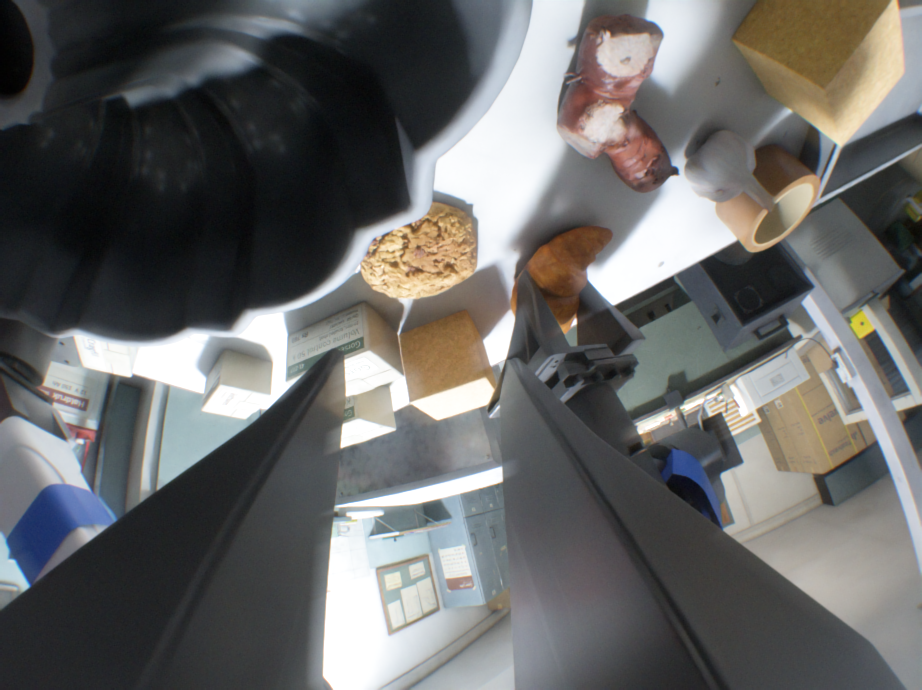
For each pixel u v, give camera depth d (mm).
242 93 115
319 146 136
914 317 1804
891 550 791
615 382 234
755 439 2774
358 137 120
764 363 1229
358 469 815
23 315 75
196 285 124
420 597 2405
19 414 97
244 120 125
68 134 86
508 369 69
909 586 484
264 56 102
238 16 79
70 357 207
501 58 63
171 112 106
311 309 269
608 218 251
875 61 60
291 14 92
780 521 2298
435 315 319
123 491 1113
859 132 169
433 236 213
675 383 1422
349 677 1508
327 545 54
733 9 103
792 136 185
